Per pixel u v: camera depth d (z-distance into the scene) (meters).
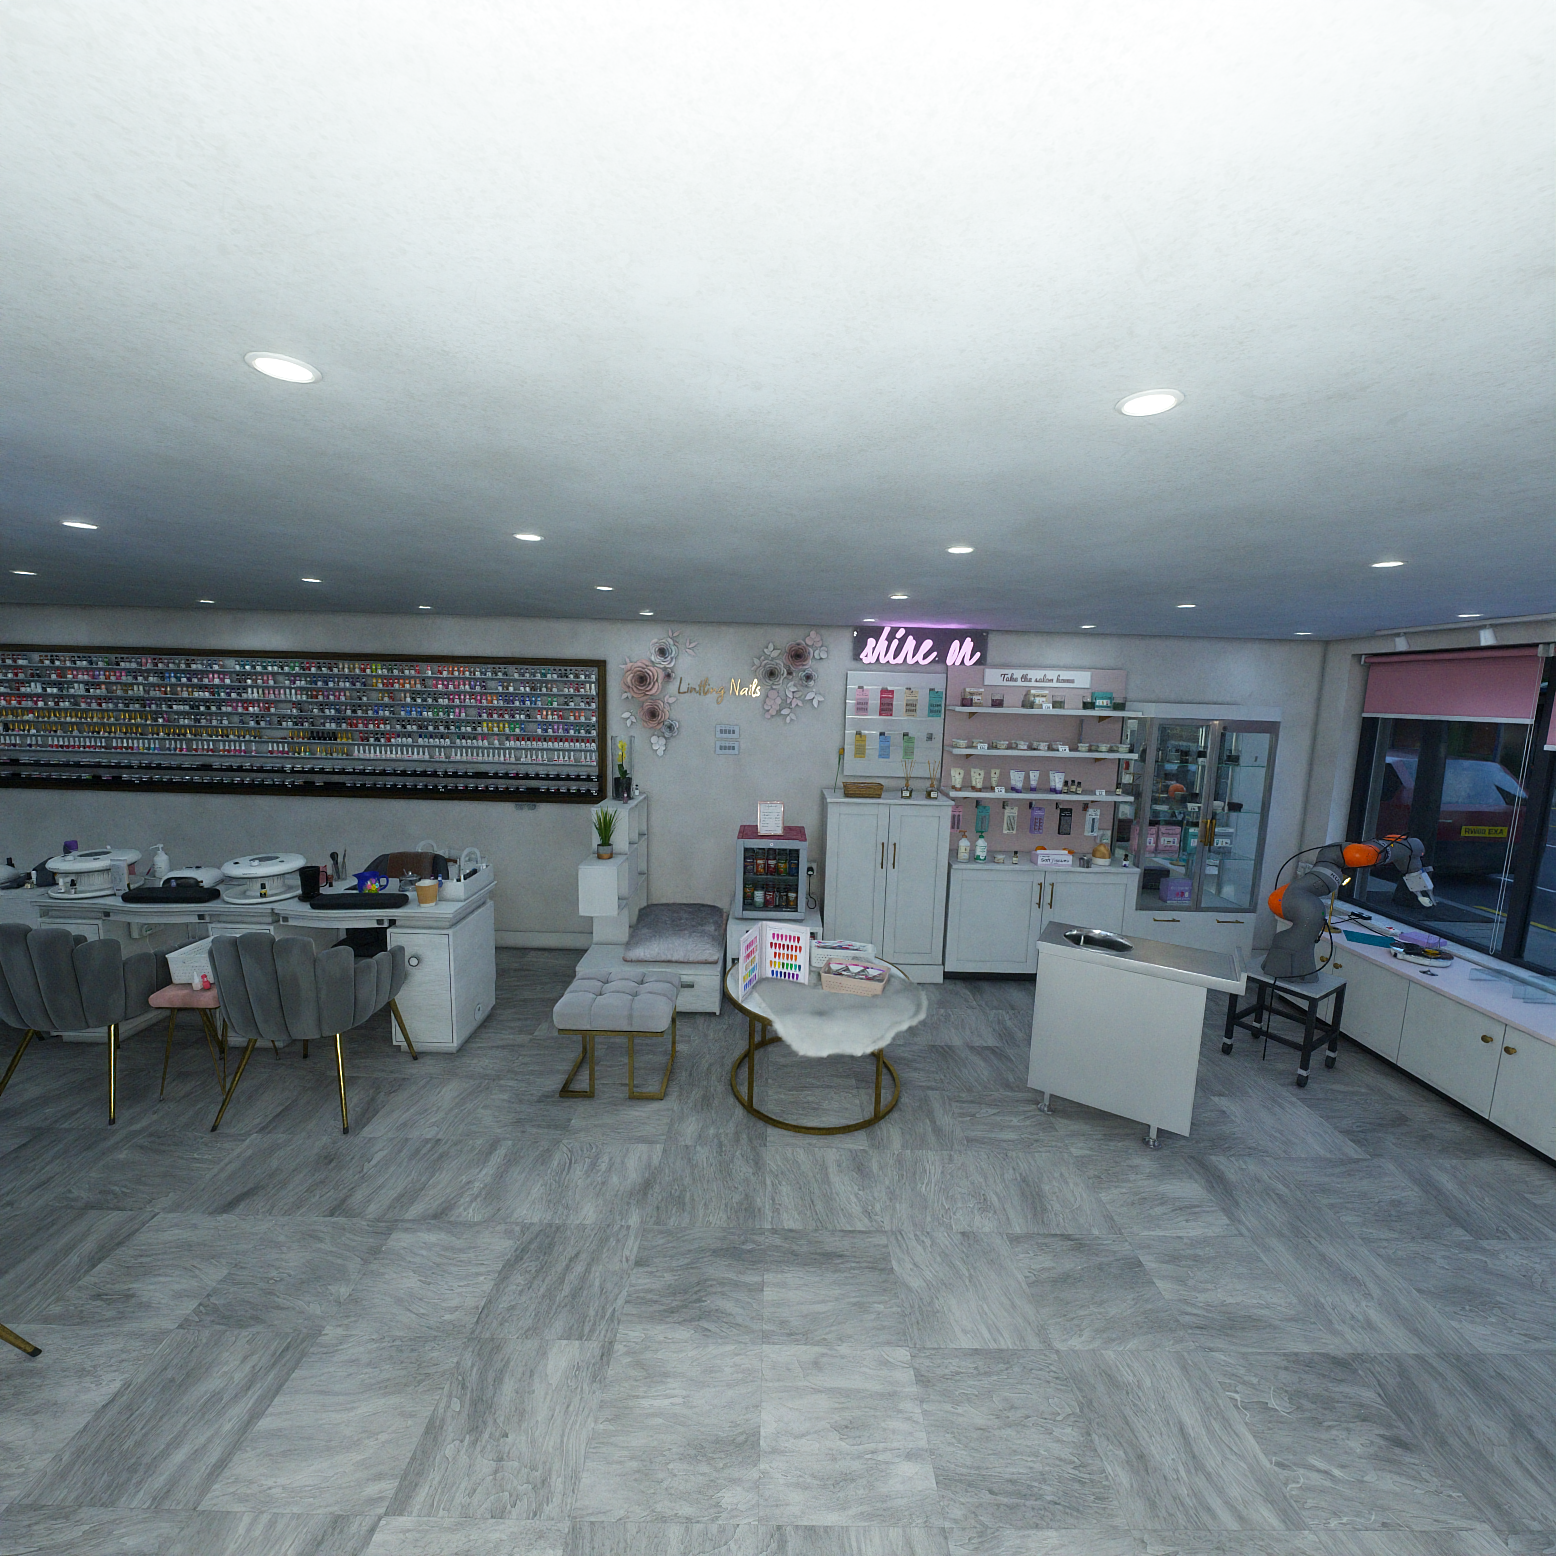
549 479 1.447
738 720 4.479
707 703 4.463
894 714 4.441
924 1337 1.911
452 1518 1.459
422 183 0.594
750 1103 2.912
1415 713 3.894
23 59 0.479
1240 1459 1.616
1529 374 0.868
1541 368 0.852
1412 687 3.917
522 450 1.272
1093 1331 1.942
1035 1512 1.501
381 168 0.577
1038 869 4.170
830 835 4.166
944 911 4.234
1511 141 0.513
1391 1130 2.905
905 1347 1.880
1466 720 3.593
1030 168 0.558
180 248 0.692
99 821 4.548
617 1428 1.651
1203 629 3.987
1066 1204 2.433
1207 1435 1.669
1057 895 4.222
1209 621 3.593
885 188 0.586
